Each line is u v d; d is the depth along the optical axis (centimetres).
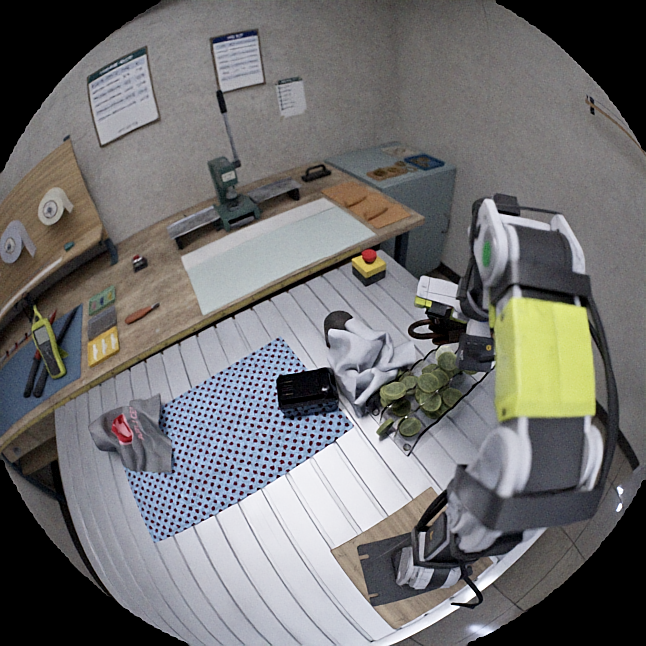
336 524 45.9
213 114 113.7
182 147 116.3
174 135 110.2
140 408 55.3
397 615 31.5
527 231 18.8
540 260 18.1
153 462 53.4
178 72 90.0
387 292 82.3
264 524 46.3
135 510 46.3
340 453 56.1
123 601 26.4
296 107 132.3
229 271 99.3
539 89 80.3
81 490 47.0
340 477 51.9
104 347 80.1
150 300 93.8
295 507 48.5
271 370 68.0
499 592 74.8
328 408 59.2
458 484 20.0
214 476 52.2
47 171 71.4
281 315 79.7
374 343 60.9
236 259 103.4
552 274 17.4
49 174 73.0
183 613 30.7
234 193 112.1
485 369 33.4
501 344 19.0
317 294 83.2
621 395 103.0
